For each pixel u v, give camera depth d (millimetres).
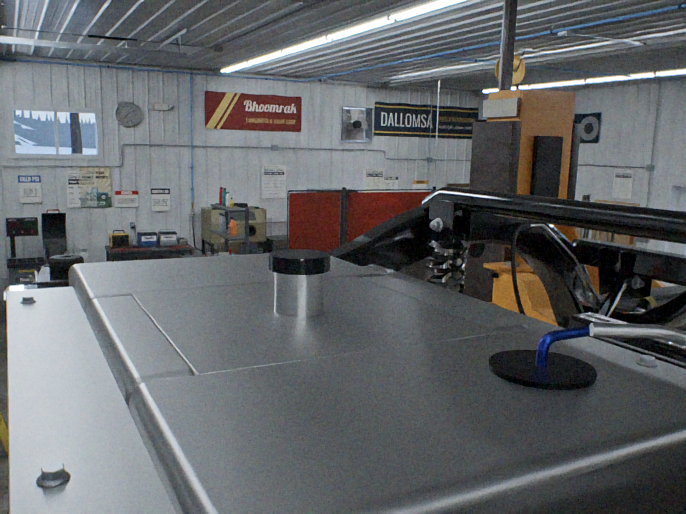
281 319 702
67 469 414
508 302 2706
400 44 7276
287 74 10606
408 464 384
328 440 413
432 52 7843
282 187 11186
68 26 6689
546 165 2895
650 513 441
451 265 1359
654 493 440
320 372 538
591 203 963
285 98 10943
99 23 6470
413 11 5179
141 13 5922
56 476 396
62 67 9353
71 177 9624
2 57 8775
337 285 882
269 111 10857
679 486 452
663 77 9458
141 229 10231
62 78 9376
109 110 9735
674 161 9399
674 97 9343
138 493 388
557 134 2930
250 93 10681
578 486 402
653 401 492
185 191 10454
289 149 11156
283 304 717
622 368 567
